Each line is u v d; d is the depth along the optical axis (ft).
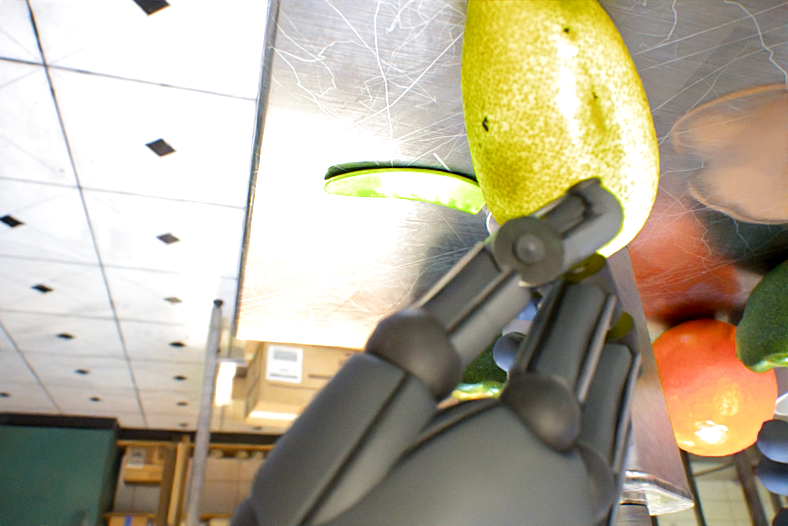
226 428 12.850
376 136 0.763
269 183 0.842
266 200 0.876
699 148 0.797
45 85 4.501
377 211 0.906
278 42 0.634
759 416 1.126
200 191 5.668
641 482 0.656
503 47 0.518
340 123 0.742
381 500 0.304
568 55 0.505
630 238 0.600
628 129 0.532
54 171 5.368
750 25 0.629
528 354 0.367
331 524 0.301
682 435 1.169
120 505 12.796
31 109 4.709
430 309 0.372
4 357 9.127
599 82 0.512
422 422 0.332
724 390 1.119
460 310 0.368
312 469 0.313
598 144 0.526
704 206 0.913
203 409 6.928
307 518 0.304
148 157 5.233
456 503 0.302
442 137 0.768
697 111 0.737
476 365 1.063
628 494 0.702
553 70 0.507
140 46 4.213
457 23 0.619
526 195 0.561
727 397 1.117
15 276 6.989
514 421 0.328
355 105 0.716
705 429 1.135
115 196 5.706
